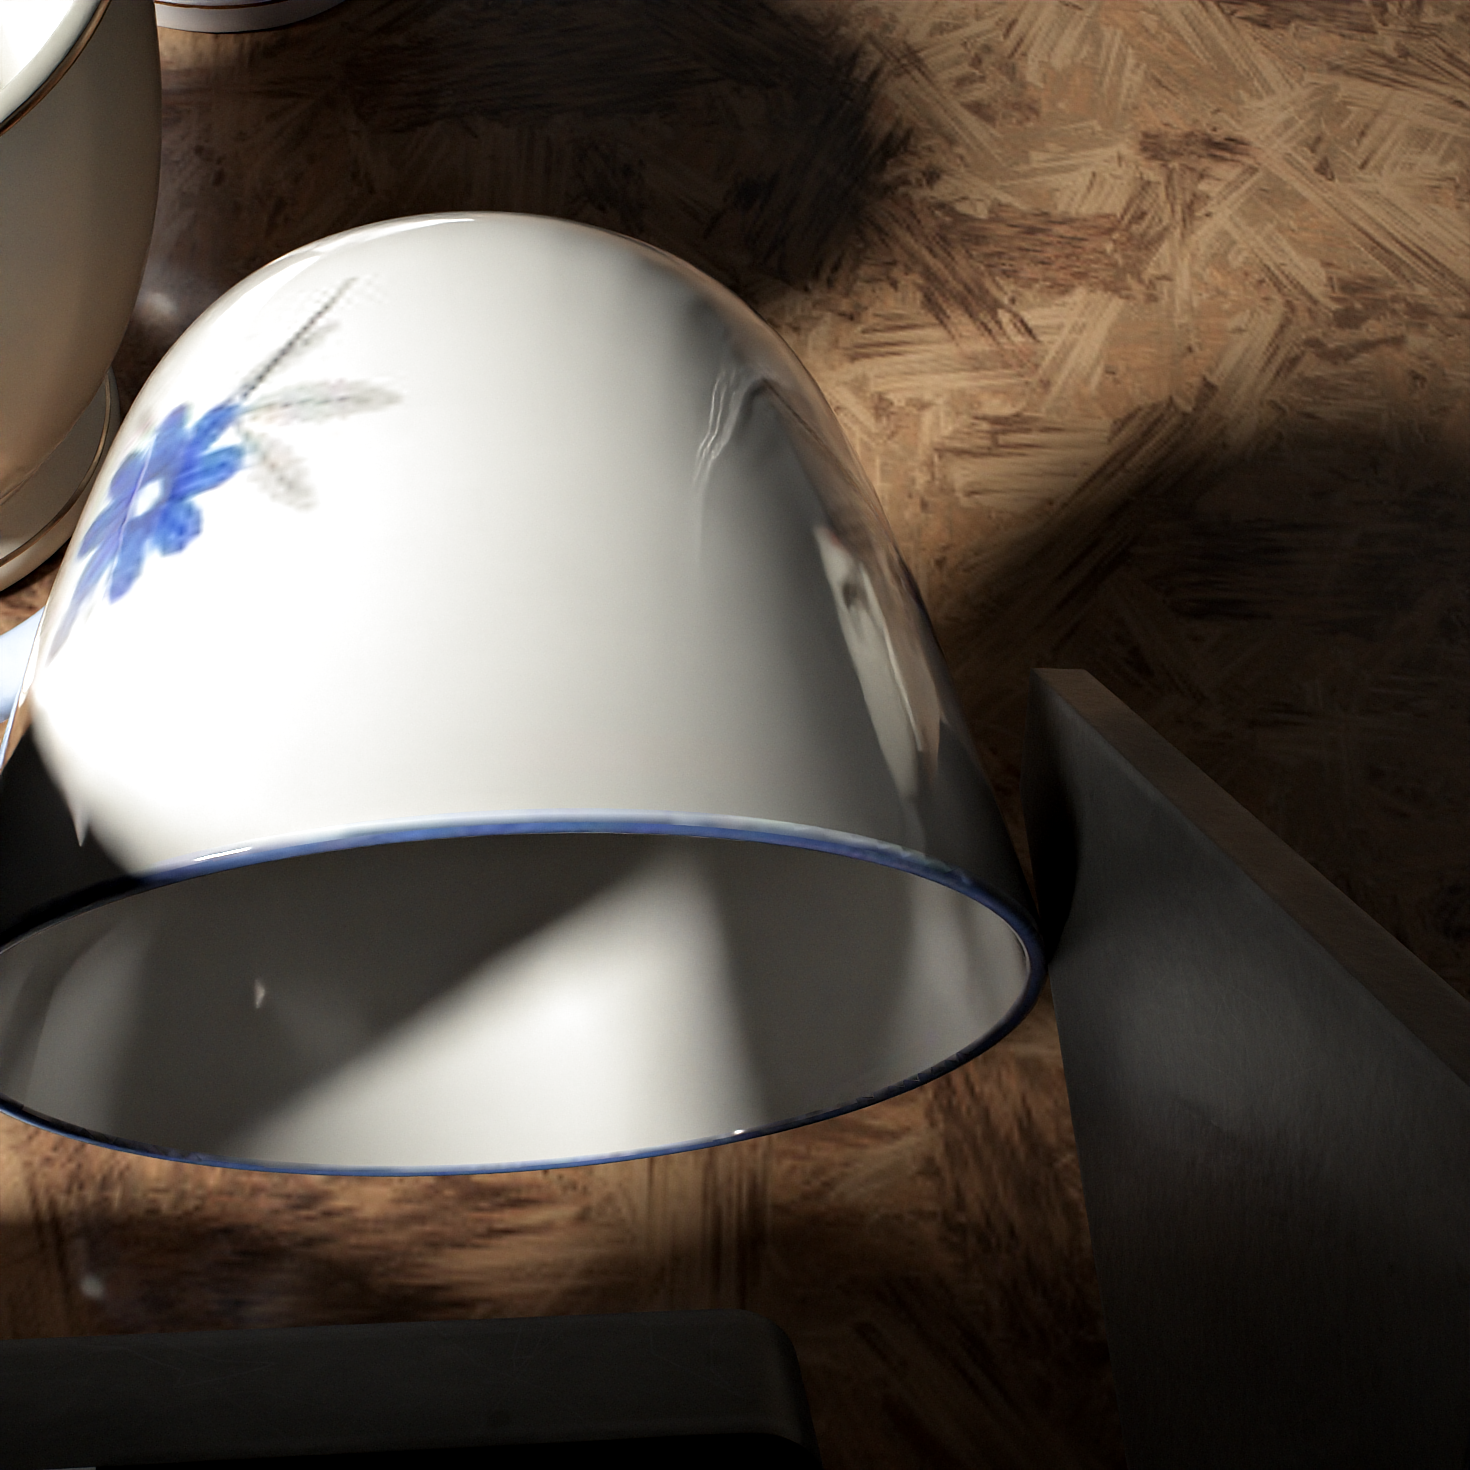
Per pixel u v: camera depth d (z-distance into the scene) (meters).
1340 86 0.330
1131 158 0.314
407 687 0.106
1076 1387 0.217
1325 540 0.282
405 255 0.132
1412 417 0.296
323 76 0.296
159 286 0.272
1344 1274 0.086
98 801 0.108
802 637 0.117
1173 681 0.266
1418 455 0.292
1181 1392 0.107
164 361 0.139
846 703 0.116
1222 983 0.101
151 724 0.109
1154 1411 0.112
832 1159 0.226
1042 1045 0.237
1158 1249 0.111
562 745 0.104
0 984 0.137
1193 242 0.307
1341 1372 0.086
